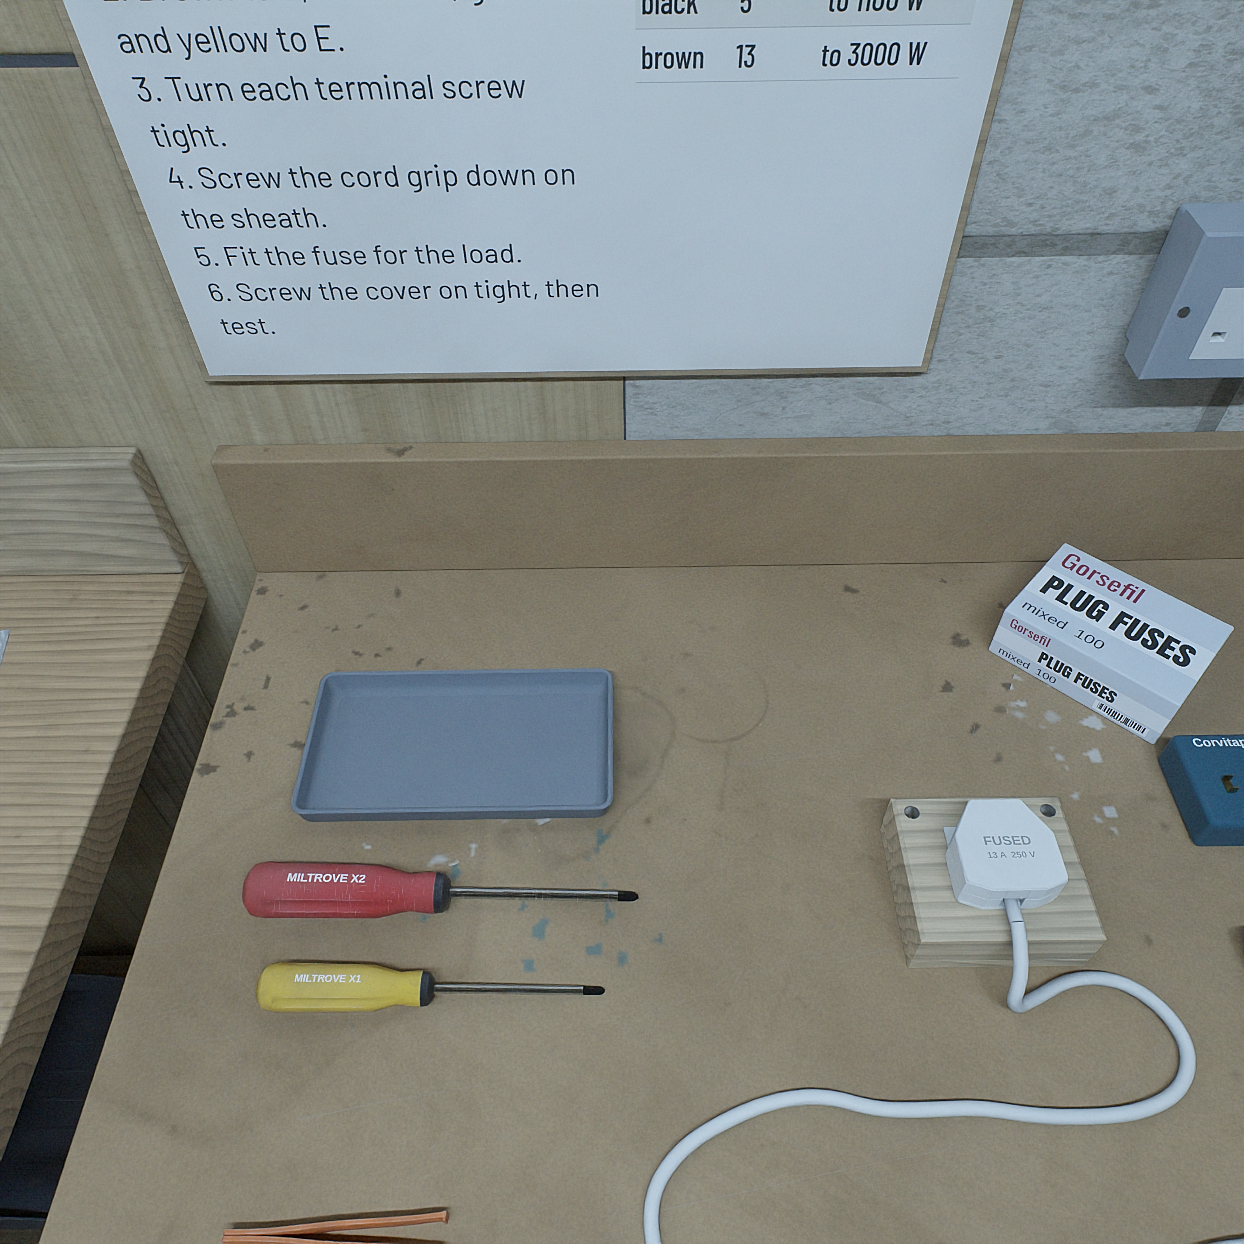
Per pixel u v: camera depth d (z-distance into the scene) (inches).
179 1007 19.66
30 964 20.30
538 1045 19.12
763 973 20.01
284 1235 16.97
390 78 18.35
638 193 20.02
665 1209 17.31
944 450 24.54
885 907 20.91
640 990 19.80
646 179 19.81
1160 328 21.06
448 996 19.75
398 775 22.94
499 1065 18.89
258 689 24.81
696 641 25.72
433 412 24.33
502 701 24.31
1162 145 19.69
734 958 20.21
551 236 20.68
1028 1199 17.37
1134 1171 17.65
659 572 27.35
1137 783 22.84
